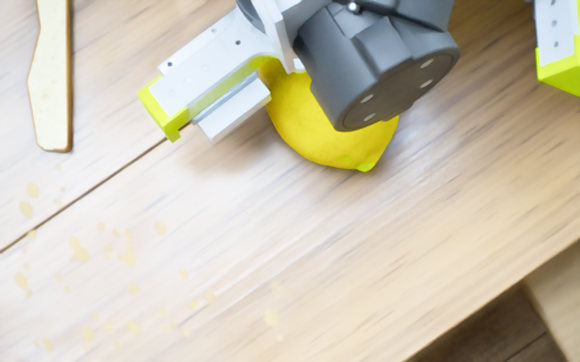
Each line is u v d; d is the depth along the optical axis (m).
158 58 0.869
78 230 0.859
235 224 0.860
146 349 0.853
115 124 0.866
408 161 0.864
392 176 0.863
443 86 0.868
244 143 0.865
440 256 0.858
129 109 0.866
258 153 0.864
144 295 0.856
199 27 0.871
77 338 0.853
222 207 0.861
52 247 0.858
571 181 0.863
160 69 0.738
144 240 0.859
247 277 0.857
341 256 0.858
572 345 1.142
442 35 0.620
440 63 0.631
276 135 0.865
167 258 0.858
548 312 1.144
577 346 1.141
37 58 0.857
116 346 0.852
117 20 0.872
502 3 0.873
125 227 0.860
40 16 0.859
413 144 0.865
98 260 0.858
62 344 0.853
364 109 0.631
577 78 0.662
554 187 0.862
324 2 0.612
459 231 0.860
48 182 0.862
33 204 0.861
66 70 0.856
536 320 1.602
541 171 0.863
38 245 0.859
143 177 0.863
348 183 0.862
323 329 0.854
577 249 1.149
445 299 0.856
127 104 0.867
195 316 0.855
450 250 0.859
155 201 0.861
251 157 0.864
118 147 0.864
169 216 0.860
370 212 0.861
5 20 0.872
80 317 0.854
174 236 0.859
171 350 0.853
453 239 0.859
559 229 0.860
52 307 0.855
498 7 0.873
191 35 0.871
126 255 0.857
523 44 0.871
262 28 0.697
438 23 0.614
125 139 0.865
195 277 0.857
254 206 0.861
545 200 0.861
